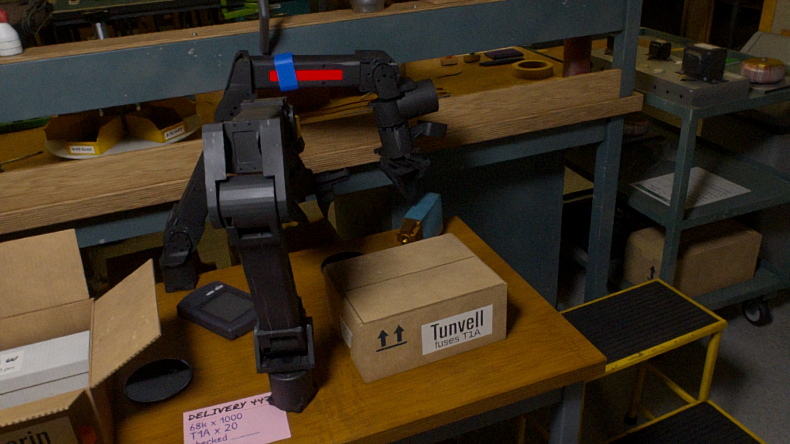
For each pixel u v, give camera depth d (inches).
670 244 73.47
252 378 40.37
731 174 84.46
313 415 37.31
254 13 127.44
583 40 66.42
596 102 63.22
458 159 62.03
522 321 43.95
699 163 88.01
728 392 77.98
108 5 132.83
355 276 41.86
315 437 35.84
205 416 37.65
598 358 40.28
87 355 38.05
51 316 39.54
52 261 39.71
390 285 40.73
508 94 59.45
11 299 38.93
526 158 72.56
